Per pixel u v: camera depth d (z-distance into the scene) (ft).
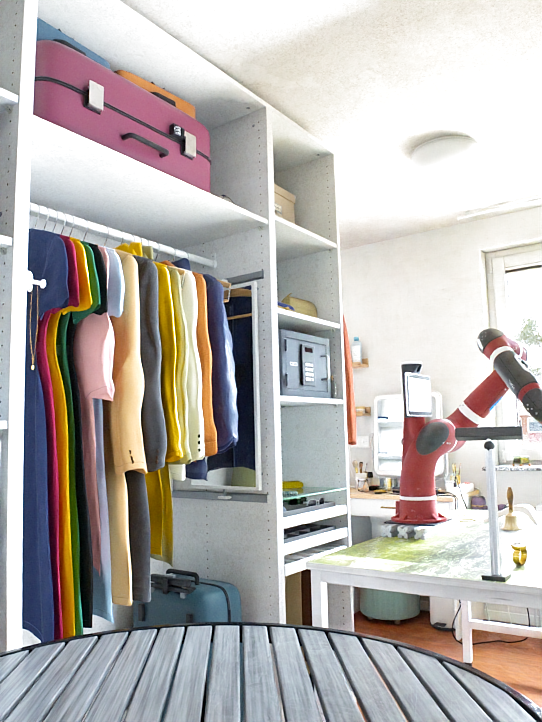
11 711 2.911
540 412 6.295
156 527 5.812
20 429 4.403
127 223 7.071
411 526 7.227
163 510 5.986
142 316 5.754
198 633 4.004
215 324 6.497
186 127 6.483
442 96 7.701
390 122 8.347
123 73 6.327
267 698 2.968
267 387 7.070
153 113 6.091
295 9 6.032
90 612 5.040
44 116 5.099
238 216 6.950
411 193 10.889
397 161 9.576
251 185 7.458
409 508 7.431
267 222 7.239
